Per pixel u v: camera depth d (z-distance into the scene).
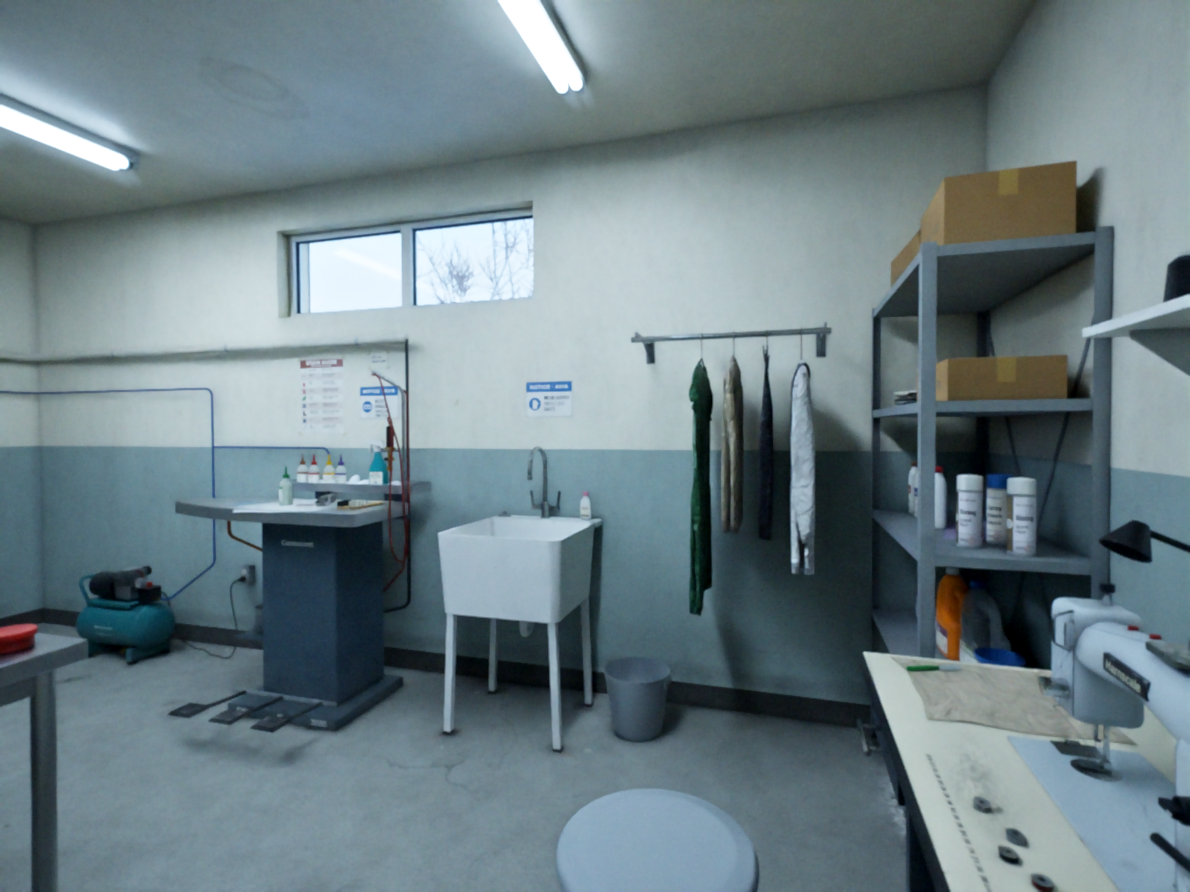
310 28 2.083
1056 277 1.817
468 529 2.789
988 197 1.632
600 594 2.959
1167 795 0.857
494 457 3.113
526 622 2.716
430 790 2.178
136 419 3.839
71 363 3.997
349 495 3.380
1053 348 1.834
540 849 1.871
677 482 2.837
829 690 2.658
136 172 3.245
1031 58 2.014
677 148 2.808
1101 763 0.918
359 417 3.350
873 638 2.558
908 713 1.104
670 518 2.850
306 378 3.449
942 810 0.827
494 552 2.459
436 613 3.231
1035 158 1.973
